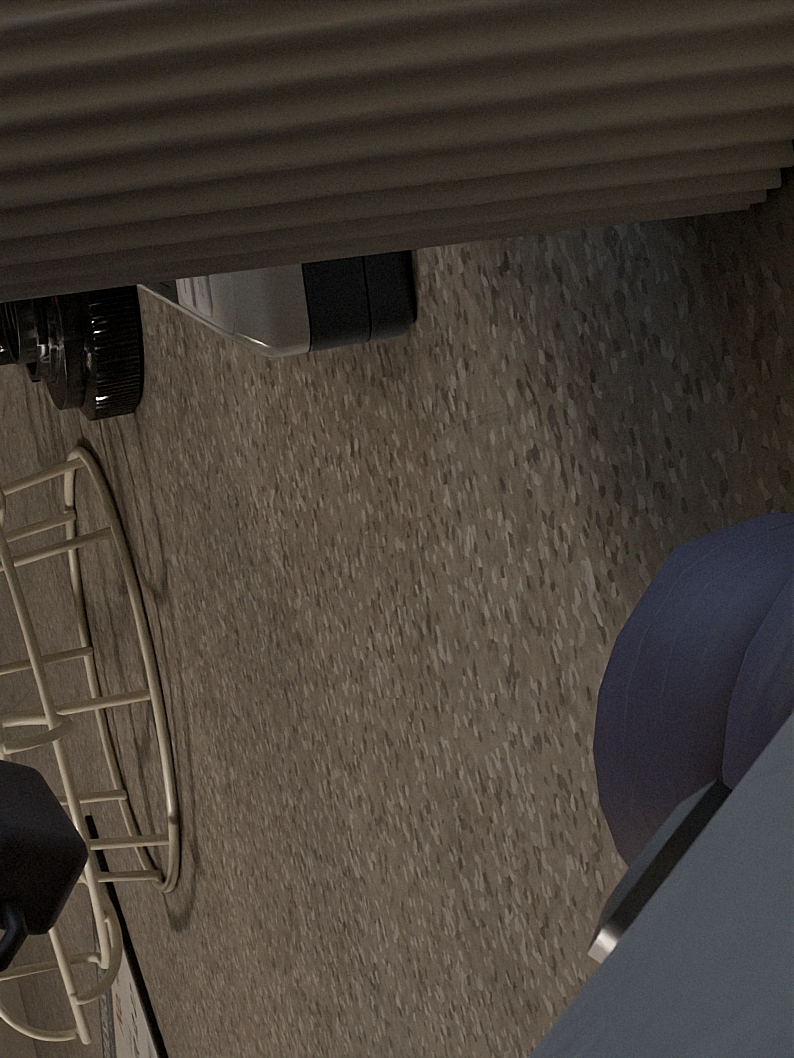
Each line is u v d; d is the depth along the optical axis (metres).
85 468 0.866
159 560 0.757
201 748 0.748
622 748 0.086
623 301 0.352
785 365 0.304
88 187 0.264
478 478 0.433
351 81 0.266
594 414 0.372
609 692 0.088
